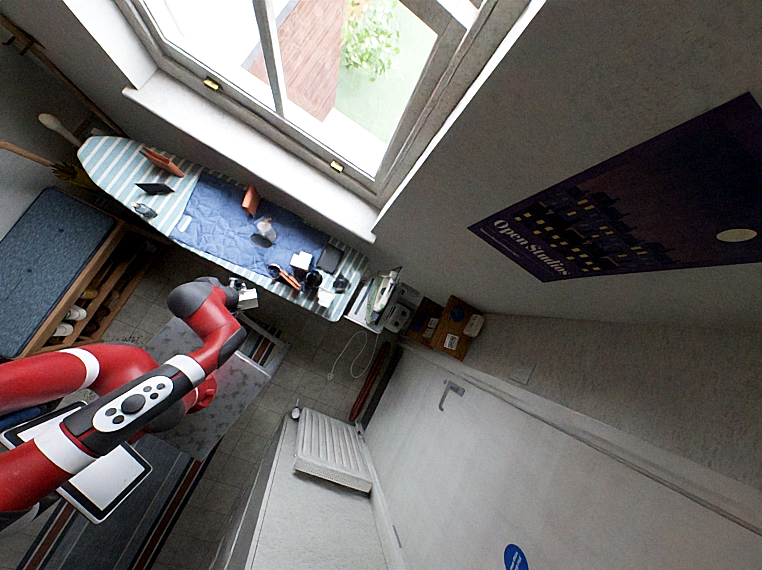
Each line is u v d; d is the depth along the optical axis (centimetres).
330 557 93.6
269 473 121.6
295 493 115.1
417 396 145.7
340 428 171.5
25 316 114.0
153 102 79.5
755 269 37.5
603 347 71.9
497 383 97.0
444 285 117.2
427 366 152.6
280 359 138.2
